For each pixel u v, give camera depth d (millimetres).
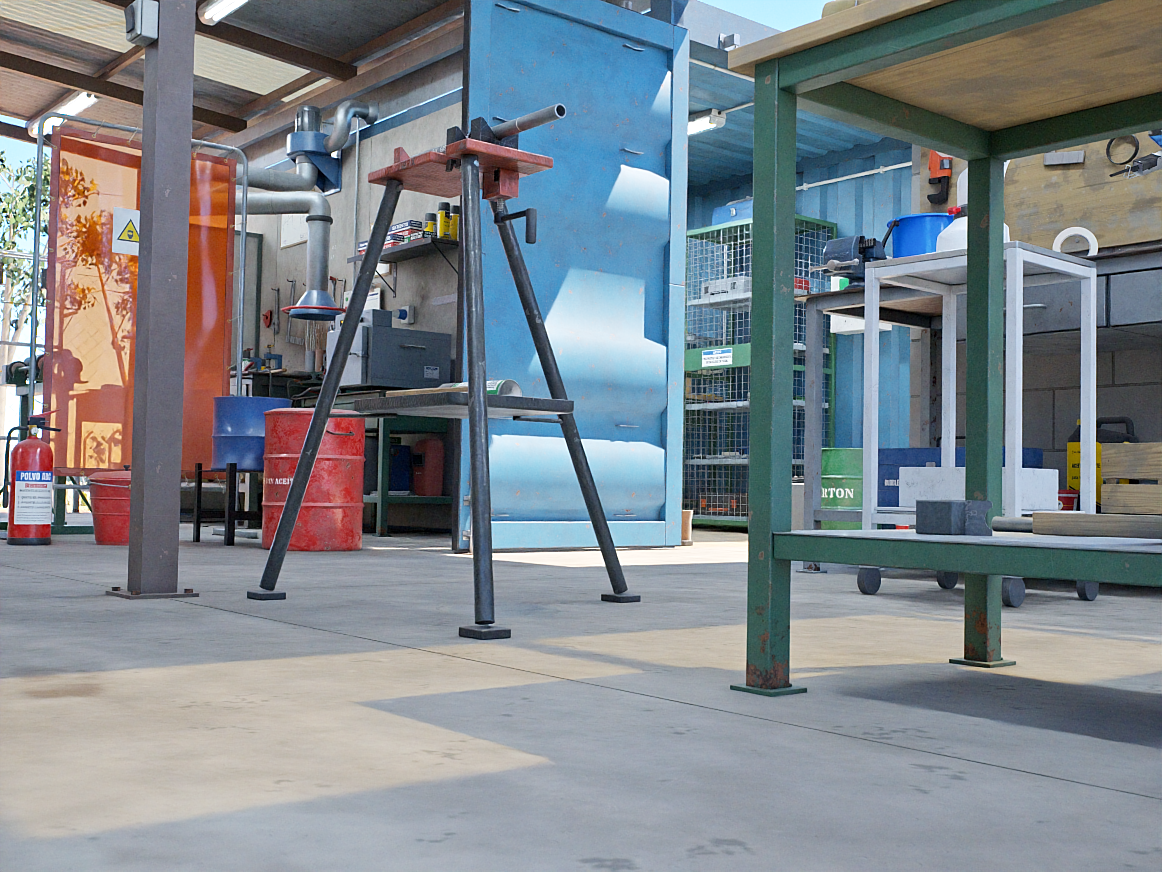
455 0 6835
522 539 4926
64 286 5442
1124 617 2687
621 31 5302
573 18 5156
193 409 5793
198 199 7103
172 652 1846
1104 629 2430
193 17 2807
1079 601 3087
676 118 5496
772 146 1595
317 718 1346
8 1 7348
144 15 2741
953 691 1618
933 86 1697
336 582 3240
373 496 6315
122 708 1383
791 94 1610
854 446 7799
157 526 2735
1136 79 1653
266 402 5178
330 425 4772
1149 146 3885
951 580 3418
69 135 5463
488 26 4866
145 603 2583
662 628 2297
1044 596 3224
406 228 6942
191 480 7768
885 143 7694
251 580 3252
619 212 5283
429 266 6930
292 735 1252
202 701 1437
